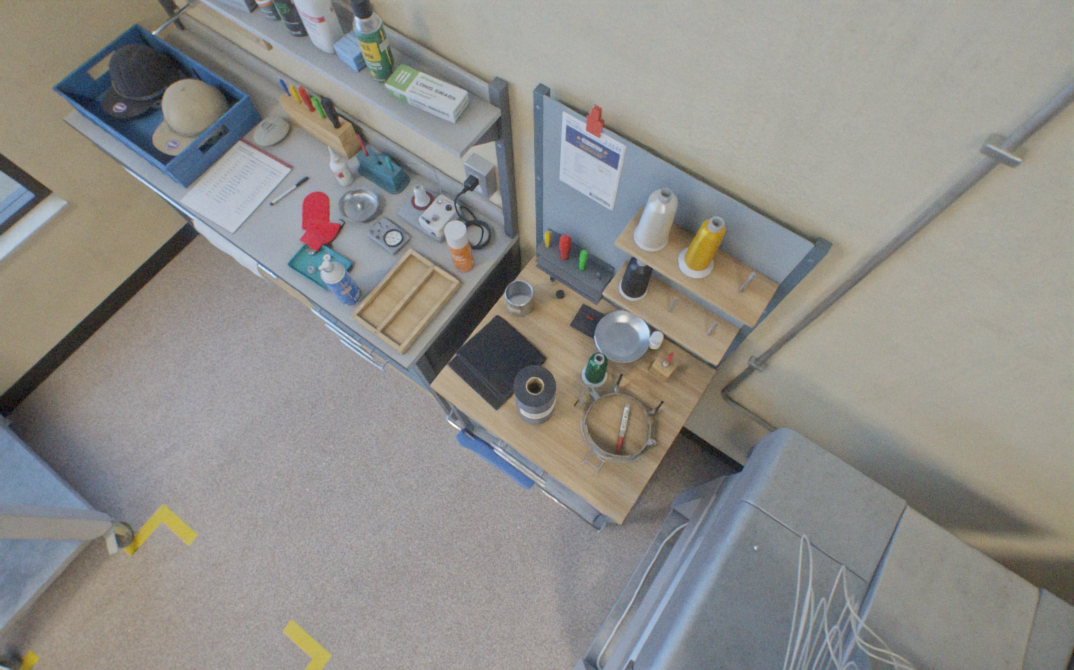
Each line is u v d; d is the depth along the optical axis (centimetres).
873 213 89.1
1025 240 77.4
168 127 182.2
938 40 64.6
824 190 91.3
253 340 251.6
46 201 211.6
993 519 140.0
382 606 212.8
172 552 220.0
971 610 95.7
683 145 102.5
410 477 229.9
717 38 81.4
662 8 82.9
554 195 135.0
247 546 220.7
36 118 189.4
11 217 206.2
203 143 181.4
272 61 186.2
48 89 187.7
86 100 190.5
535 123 116.5
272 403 241.2
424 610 212.3
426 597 213.9
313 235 171.4
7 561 199.6
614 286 136.1
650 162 104.4
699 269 108.7
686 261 109.2
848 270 102.3
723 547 101.3
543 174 130.5
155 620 211.5
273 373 246.0
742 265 111.2
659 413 152.1
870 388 127.4
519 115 126.0
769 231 99.8
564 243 141.2
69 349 247.0
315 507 225.8
